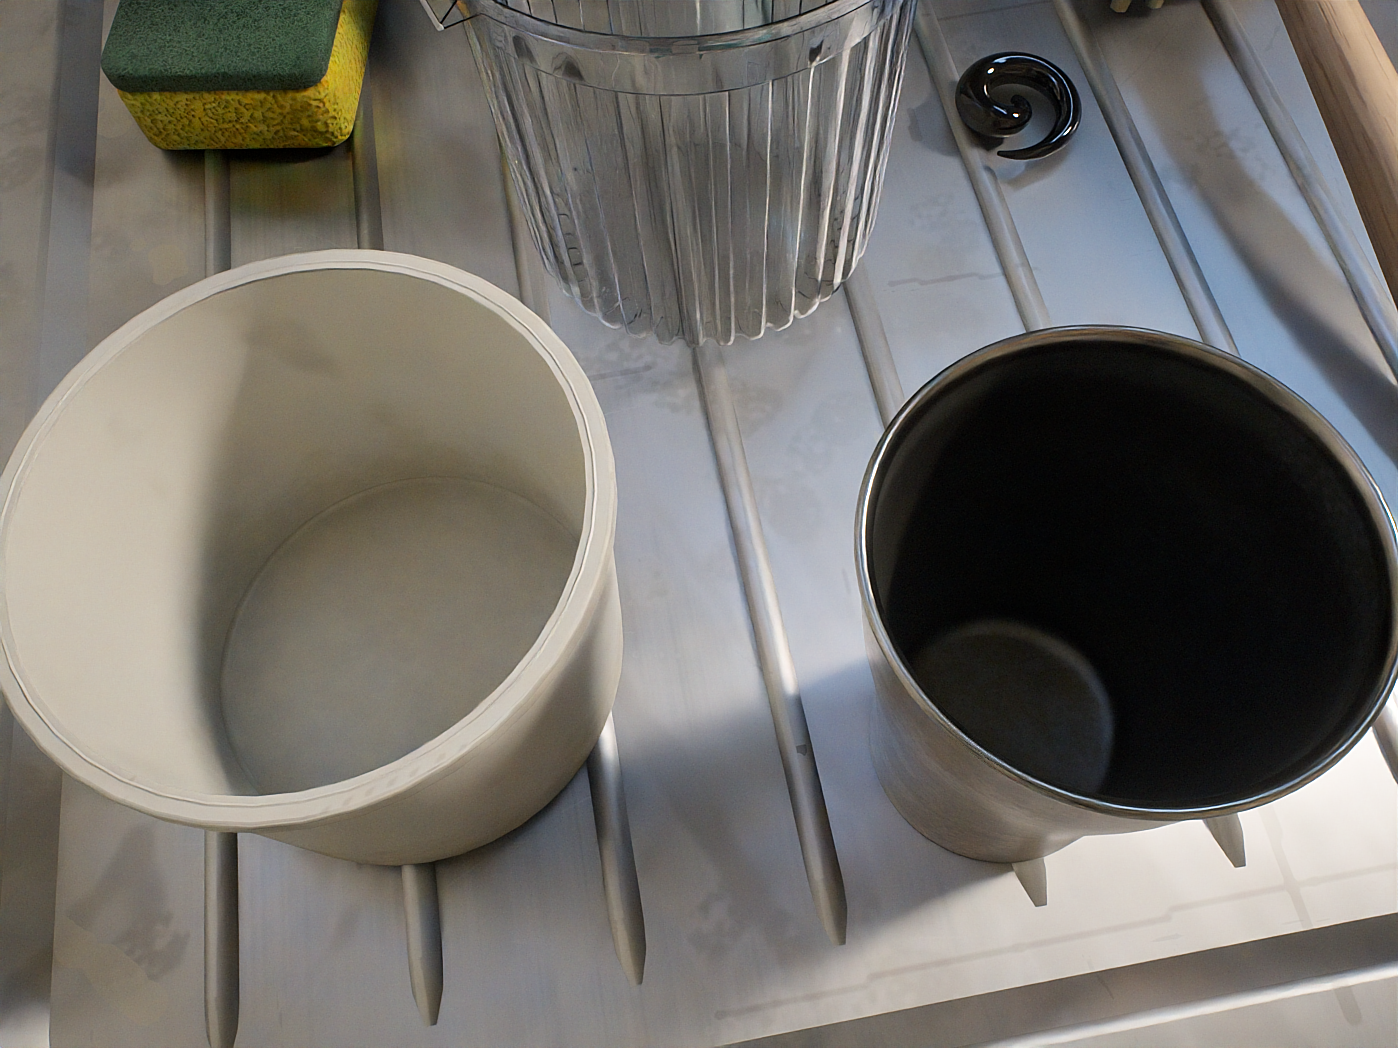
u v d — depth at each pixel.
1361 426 0.302
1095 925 0.254
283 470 0.279
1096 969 0.251
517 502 0.298
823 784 0.270
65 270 0.341
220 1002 0.254
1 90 0.369
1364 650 0.171
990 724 0.260
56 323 0.332
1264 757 0.179
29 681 0.196
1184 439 0.202
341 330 0.247
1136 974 0.248
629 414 0.315
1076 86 0.356
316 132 0.349
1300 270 0.324
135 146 0.364
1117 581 0.239
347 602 0.289
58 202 0.349
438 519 0.297
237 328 0.239
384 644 0.284
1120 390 0.200
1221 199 0.335
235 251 0.345
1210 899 0.256
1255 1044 0.237
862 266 0.329
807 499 0.301
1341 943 0.248
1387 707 0.269
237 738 0.275
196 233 0.348
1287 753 0.172
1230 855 0.259
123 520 0.242
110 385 0.227
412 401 0.271
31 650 0.205
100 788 0.188
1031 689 0.263
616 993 0.253
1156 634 0.236
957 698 0.263
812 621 0.287
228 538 0.277
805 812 0.265
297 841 0.220
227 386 0.249
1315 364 0.311
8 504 0.211
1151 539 0.224
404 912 0.263
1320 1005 0.240
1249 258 0.326
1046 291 0.325
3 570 0.206
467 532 0.295
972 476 0.217
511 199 0.345
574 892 0.263
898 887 0.260
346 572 0.292
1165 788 0.206
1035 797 0.170
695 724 0.278
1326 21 0.302
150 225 0.351
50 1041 0.255
